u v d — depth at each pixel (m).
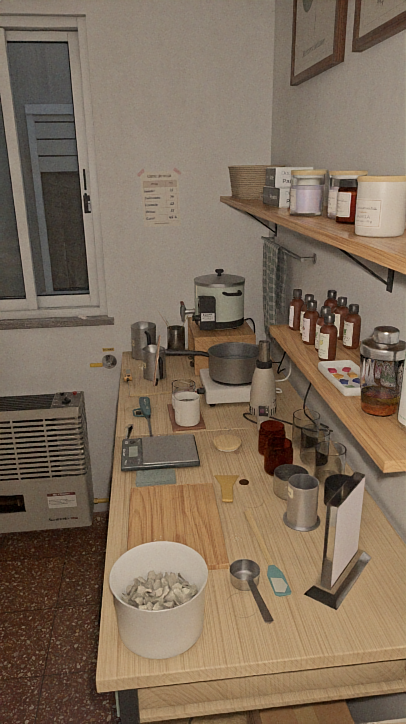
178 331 2.222
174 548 0.954
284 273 1.894
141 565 0.957
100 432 2.437
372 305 1.245
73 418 2.259
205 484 1.303
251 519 1.182
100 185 2.083
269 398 1.645
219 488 1.307
